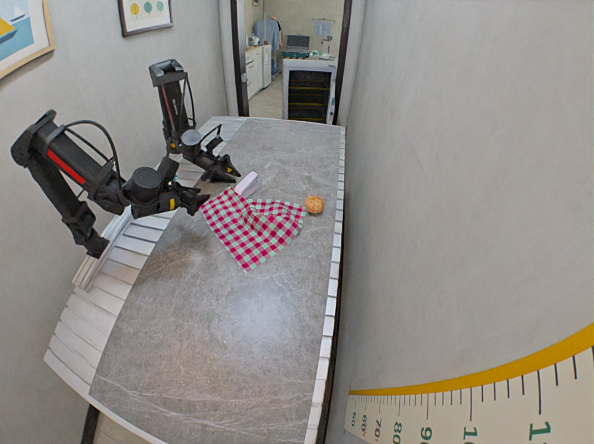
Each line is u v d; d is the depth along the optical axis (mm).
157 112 1111
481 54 189
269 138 970
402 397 313
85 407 619
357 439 425
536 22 71
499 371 138
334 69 1743
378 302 588
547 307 106
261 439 307
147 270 529
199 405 340
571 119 78
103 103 708
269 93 3597
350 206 1357
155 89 1025
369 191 902
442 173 339
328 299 507
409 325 379
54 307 581
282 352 426
